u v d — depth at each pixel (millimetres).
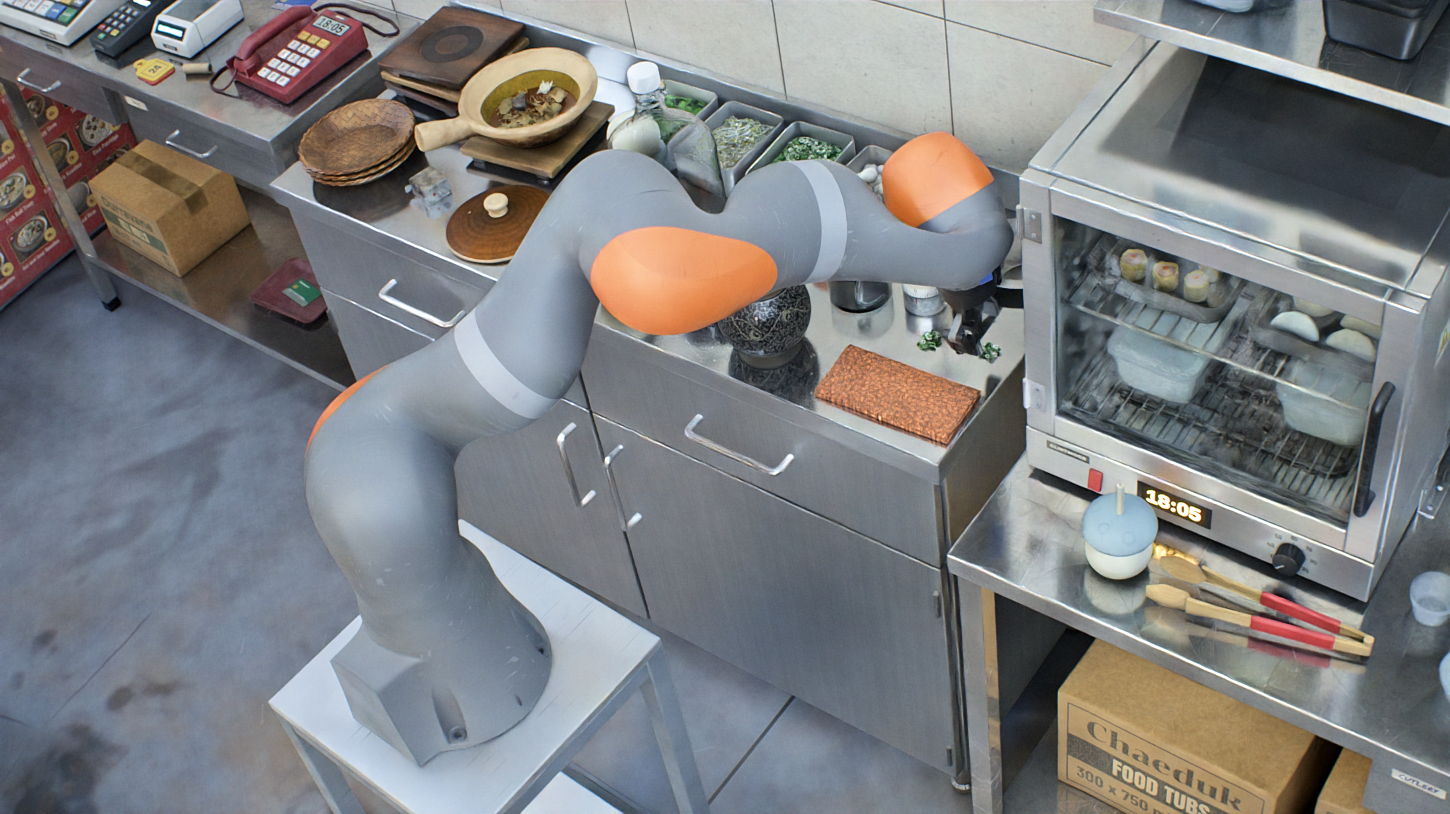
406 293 2785
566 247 1807
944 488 2253
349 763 2111
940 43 2412
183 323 3999
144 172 3844
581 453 2770
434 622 1983
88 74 3243
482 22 2930
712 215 1799
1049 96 2351
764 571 2653
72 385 3899
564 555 3067
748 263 1783
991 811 2497
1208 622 1971
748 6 2602
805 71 2620
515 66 2799
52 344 4019
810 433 2325
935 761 2720
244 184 4068
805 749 2939
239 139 3013
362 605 1973
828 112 2617
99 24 3351
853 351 2327
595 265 1765
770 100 2672
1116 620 1993
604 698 2133
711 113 2715
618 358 2505
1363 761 2242
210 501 3564
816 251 1857
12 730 3191
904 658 2565
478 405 1827
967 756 2698
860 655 2642
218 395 3799
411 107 2916
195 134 3141
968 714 2349
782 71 2655
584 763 2980
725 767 2936
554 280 1818
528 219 2614
